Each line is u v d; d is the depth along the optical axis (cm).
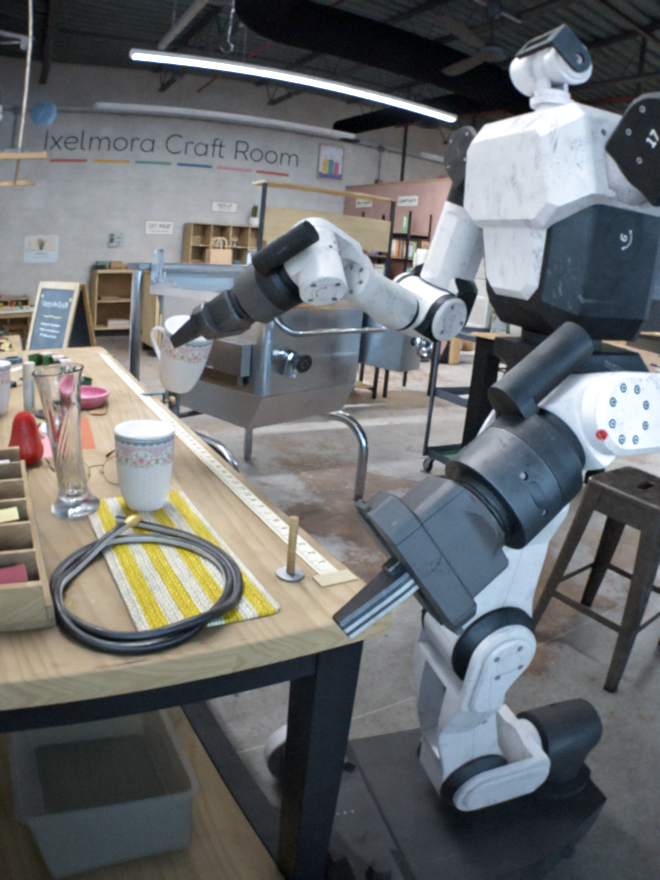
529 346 75.9
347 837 93.4
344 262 89.3
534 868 89.8
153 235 799.5
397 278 102.1
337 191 450.1
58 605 54.6
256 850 87.9
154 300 623.6
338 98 867.0
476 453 43.0
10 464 81.0
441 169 997.3
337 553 247.8
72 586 61.7
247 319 88.9
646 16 422.1
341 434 414.5
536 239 66.9
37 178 688.1
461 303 96.3
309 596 65.8
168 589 63.3
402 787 109.5
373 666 176.7
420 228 777.9
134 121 726.6
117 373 167.8
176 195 795.9
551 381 44.1
